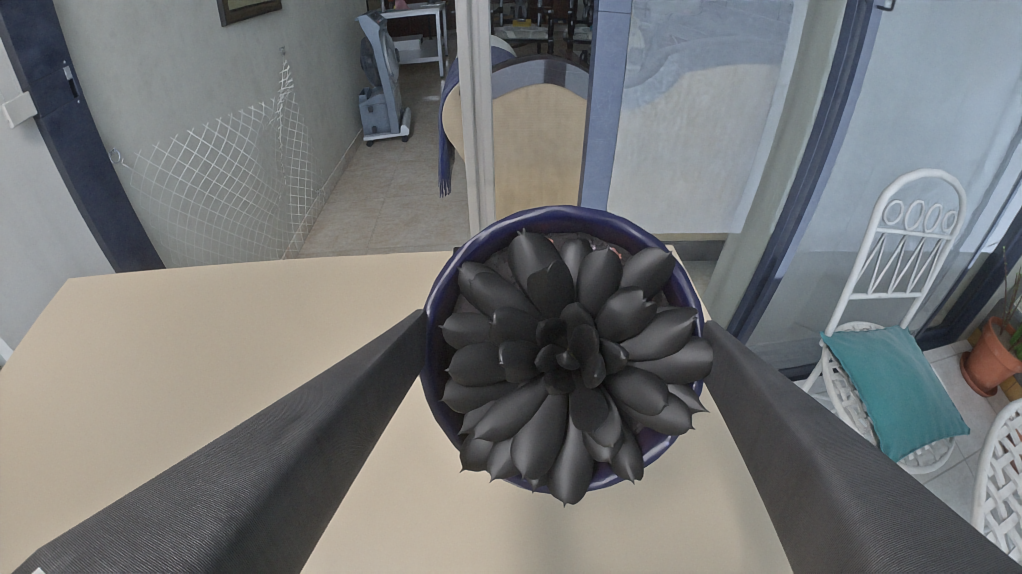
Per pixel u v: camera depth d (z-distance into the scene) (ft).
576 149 3.137
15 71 1.004
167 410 0.789
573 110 2.872
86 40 1.474
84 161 1.641
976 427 2.821
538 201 3.518
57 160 1.435
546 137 3.041
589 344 0.371
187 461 0.181
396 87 7.685
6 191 1.110
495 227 0.445
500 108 2.830
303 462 0.213
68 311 1.031
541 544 0.636
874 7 1.281
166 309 1.054
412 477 0.729
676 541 0.624
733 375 0.326
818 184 2.063
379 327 1.017
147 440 0.719
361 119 7.609
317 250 5.310
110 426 0.726
